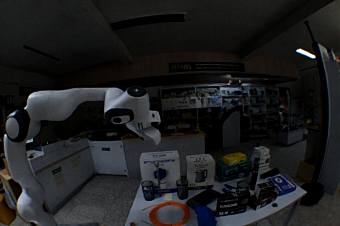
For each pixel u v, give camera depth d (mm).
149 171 859
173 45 2774
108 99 455
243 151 3304
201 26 1962
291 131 2772
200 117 4610
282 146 2932
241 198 531
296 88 4615
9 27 509
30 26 835
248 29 1837
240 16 1492
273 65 3119
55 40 1524
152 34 2209
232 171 913
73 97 384
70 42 1797
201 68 3190
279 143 3176
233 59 3161
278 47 2257
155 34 2220
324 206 452
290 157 2147
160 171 860
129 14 1502
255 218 454
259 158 840
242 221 469
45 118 318
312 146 1380
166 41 2555
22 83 1934
